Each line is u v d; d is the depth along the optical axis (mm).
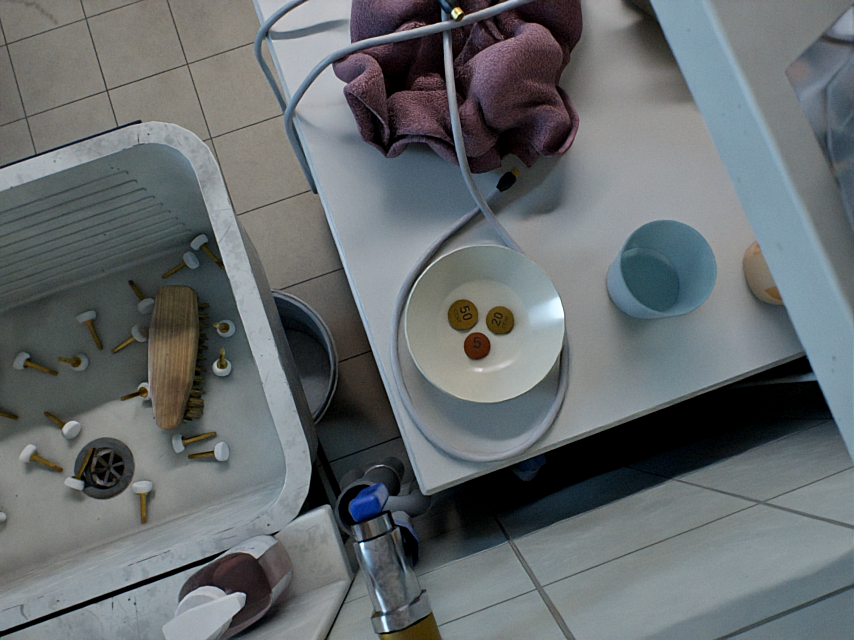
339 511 661
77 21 1599
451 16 494
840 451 464
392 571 330
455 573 516
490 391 506
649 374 527
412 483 773
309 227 1523
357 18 528
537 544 514
